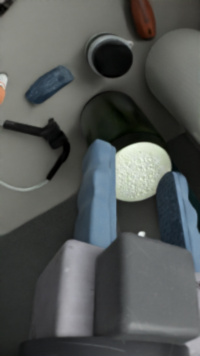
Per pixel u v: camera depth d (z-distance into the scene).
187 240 0.161
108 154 0.176
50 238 1.769
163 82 0.310
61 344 0.084
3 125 0.354
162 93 0.322
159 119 0.408
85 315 0.096
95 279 0.107
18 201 0.444
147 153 0.269
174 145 1.331
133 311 0.081
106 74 0.305
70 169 0.429
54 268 0.116
